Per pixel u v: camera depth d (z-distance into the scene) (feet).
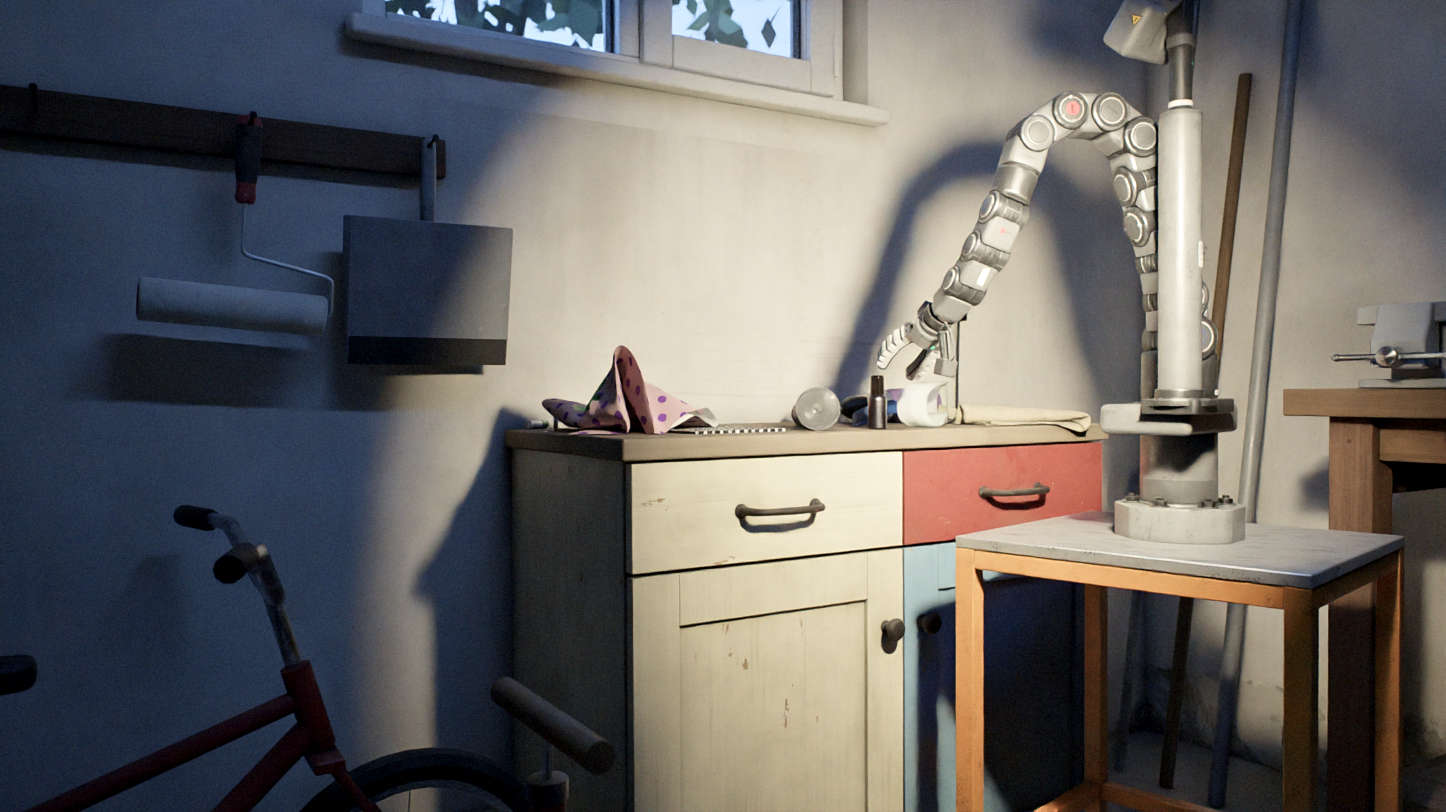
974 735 4.731
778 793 4.890
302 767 5.110
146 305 4.427
